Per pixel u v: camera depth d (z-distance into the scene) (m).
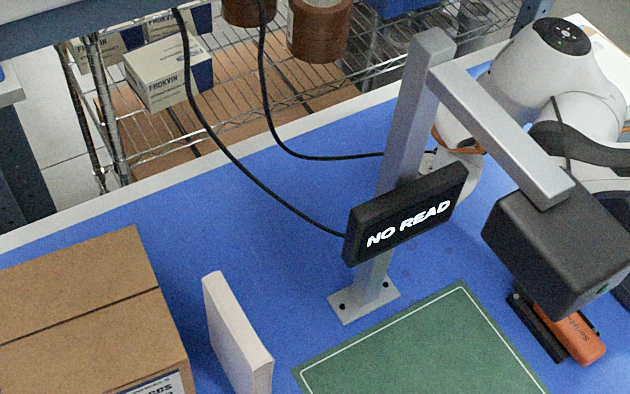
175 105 1.778
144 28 1.572
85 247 0.829
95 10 0.450
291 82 1.854
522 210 0.522
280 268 1.000
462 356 0.928
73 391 0.720
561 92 0.783
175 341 0.763
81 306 0.781
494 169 1.140
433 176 0.737
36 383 0.722
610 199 0.930
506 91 0.794
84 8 0.444
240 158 1.122
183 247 1.012
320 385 0.892
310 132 1.165
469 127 0.564
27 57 2.480
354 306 0.961
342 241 1.035
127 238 0.841
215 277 0.772
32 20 0.430
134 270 0.814
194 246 1.014
